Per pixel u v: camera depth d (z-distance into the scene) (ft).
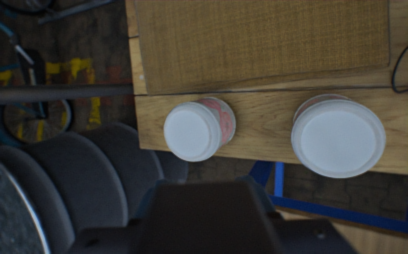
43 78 5.210
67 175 2.530
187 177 4.688
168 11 1.294
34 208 2.090
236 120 1.243
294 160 1.140
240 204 0.184
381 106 0.943
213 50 1.212
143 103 1.517
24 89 1.489
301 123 0.769
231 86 1.210
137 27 1.433
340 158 0.733
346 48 0.941
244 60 1.143
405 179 3.052
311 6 0.978
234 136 1.264
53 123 6.530
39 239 2.266
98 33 5.127
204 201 0.191
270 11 1.055
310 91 1.055
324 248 0.220
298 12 1.004
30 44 6.384
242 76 1.159
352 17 0.919
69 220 2.281
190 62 1.282
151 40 1.371
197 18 1.223
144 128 1.550
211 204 0.186
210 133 0.928
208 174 4.445
